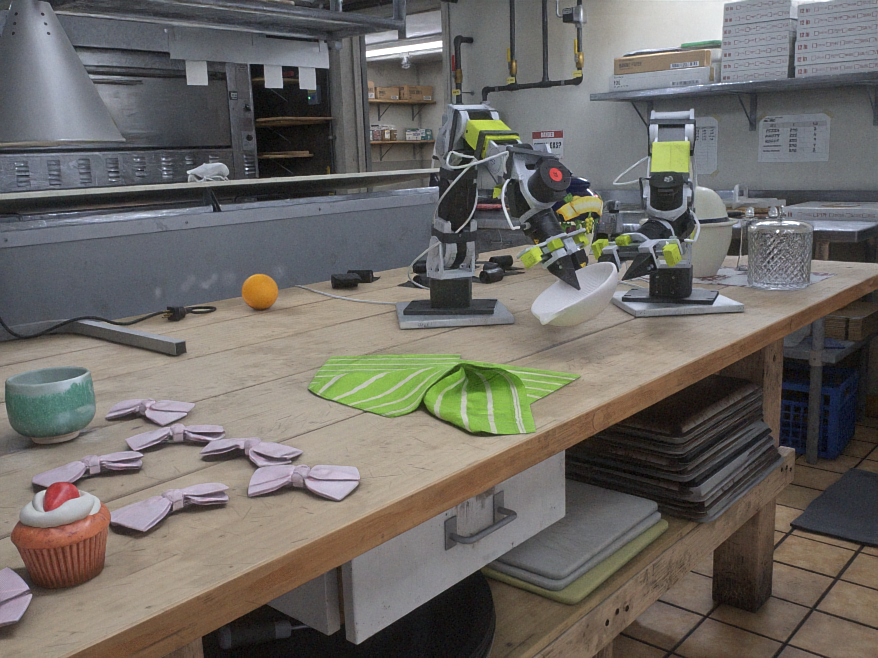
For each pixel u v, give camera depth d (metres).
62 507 0.675
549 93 4.451
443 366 1.292
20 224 1.853
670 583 1.668
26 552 0.670
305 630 1.291
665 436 1.727
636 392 1.191
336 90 5.474
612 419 1.147
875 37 3.114
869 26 3.124
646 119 4.125
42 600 0.665
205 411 1.147
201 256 2.180
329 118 5.327
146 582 0.687
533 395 1.156
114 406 1.138
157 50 4.658
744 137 3.834
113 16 2.286
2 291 1.819
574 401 1.133
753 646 2.052
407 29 6.494
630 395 1.179
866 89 3.327
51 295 1.899
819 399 3.128
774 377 2.106
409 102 8.694
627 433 1.783
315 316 1.793
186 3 2.117
